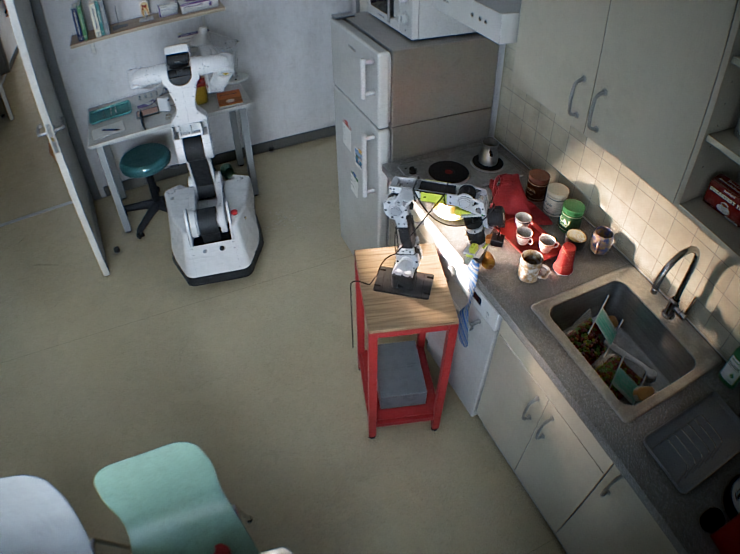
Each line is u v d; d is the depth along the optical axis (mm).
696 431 1434
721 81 1060
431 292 2057
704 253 1615
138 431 2518
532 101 2264
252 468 2385
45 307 3129
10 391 2667
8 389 2676
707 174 1287
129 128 3182
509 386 2030
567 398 1598
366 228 2938
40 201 3962
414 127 2436
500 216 1715
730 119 1170
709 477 1321
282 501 2266
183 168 4083
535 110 2266
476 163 2454
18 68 6313
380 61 2147
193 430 2529
